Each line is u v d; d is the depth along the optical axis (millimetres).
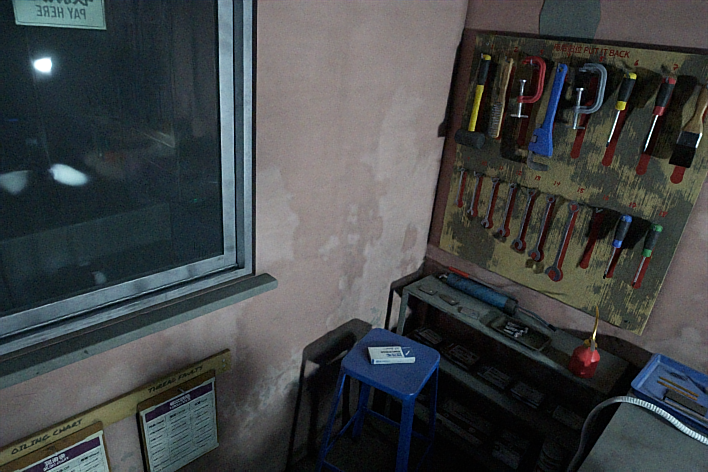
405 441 1457
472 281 1846
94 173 1021
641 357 1515
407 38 1488
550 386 1777
